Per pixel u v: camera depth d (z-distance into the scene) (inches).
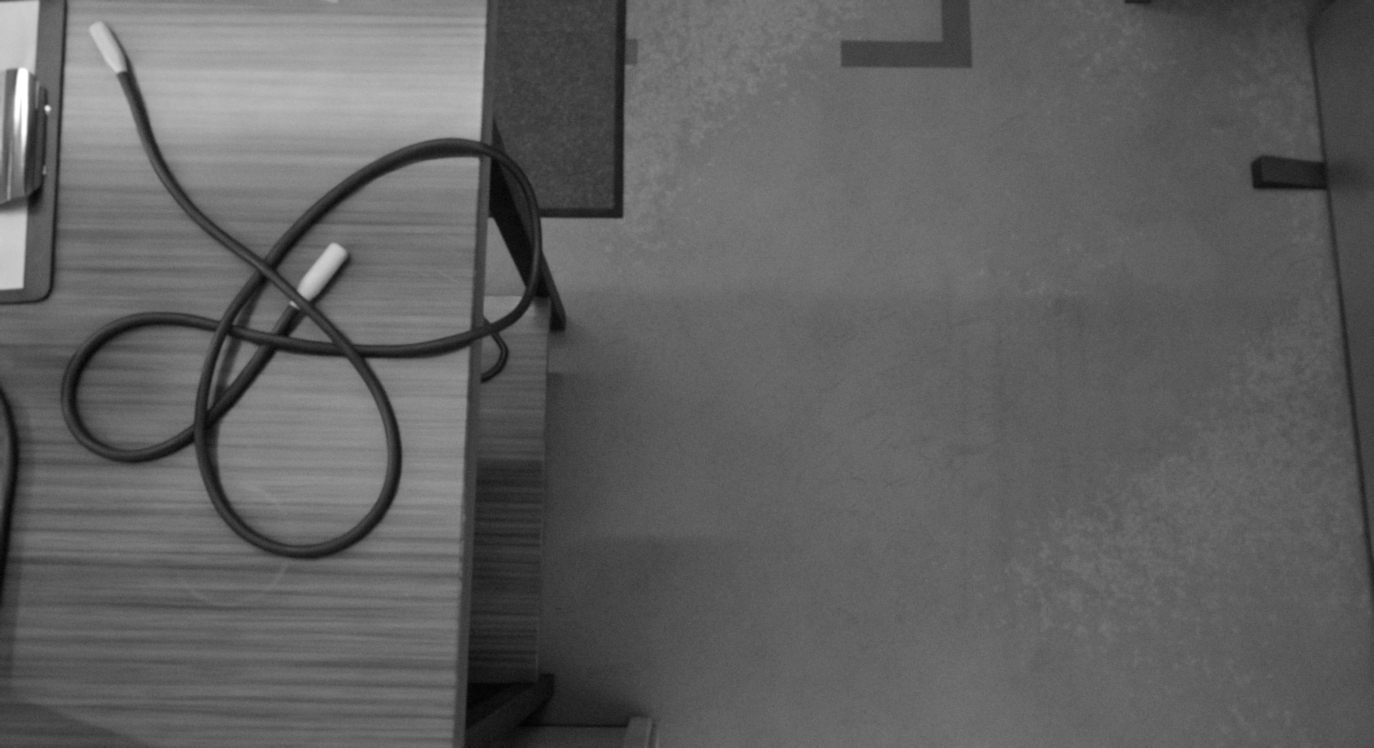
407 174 29.64
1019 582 62.35
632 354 64.96
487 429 56.19
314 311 28.13
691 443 63.94
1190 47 68.53
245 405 28.46
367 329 28.83
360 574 27.62
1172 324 65.17
